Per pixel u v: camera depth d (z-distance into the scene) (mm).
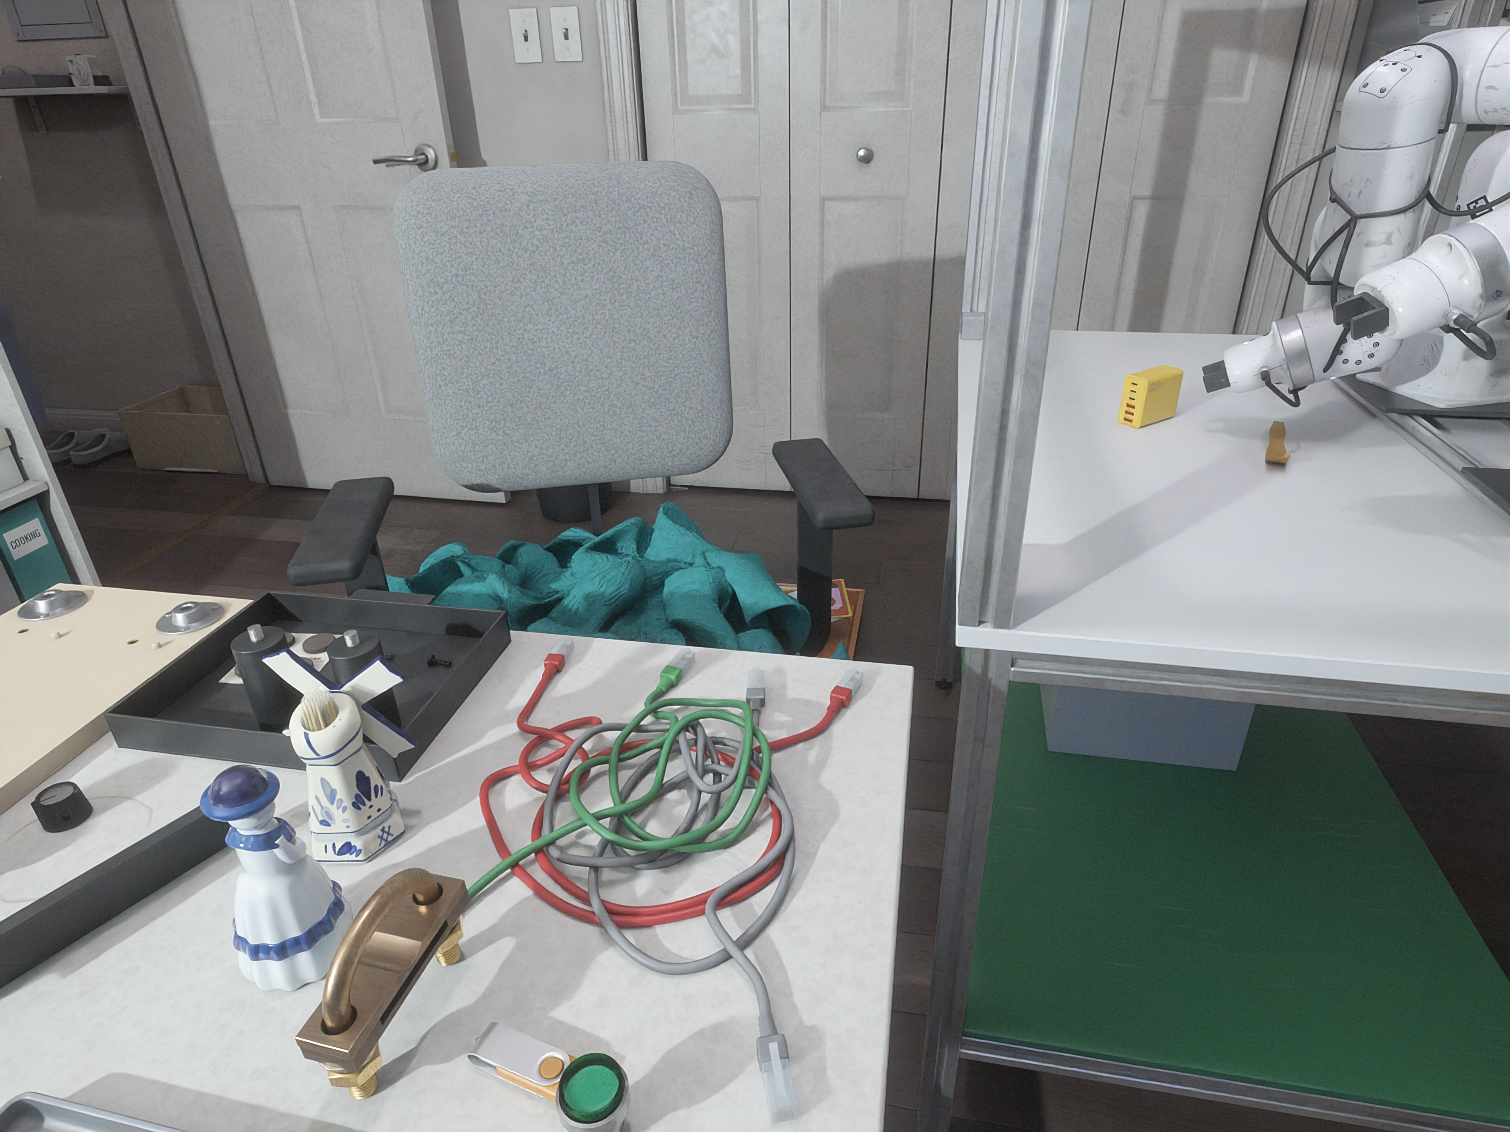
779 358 2505
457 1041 411
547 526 2540
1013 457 621
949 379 2443
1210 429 1062
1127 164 2128
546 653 693
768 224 2345
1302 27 1958
